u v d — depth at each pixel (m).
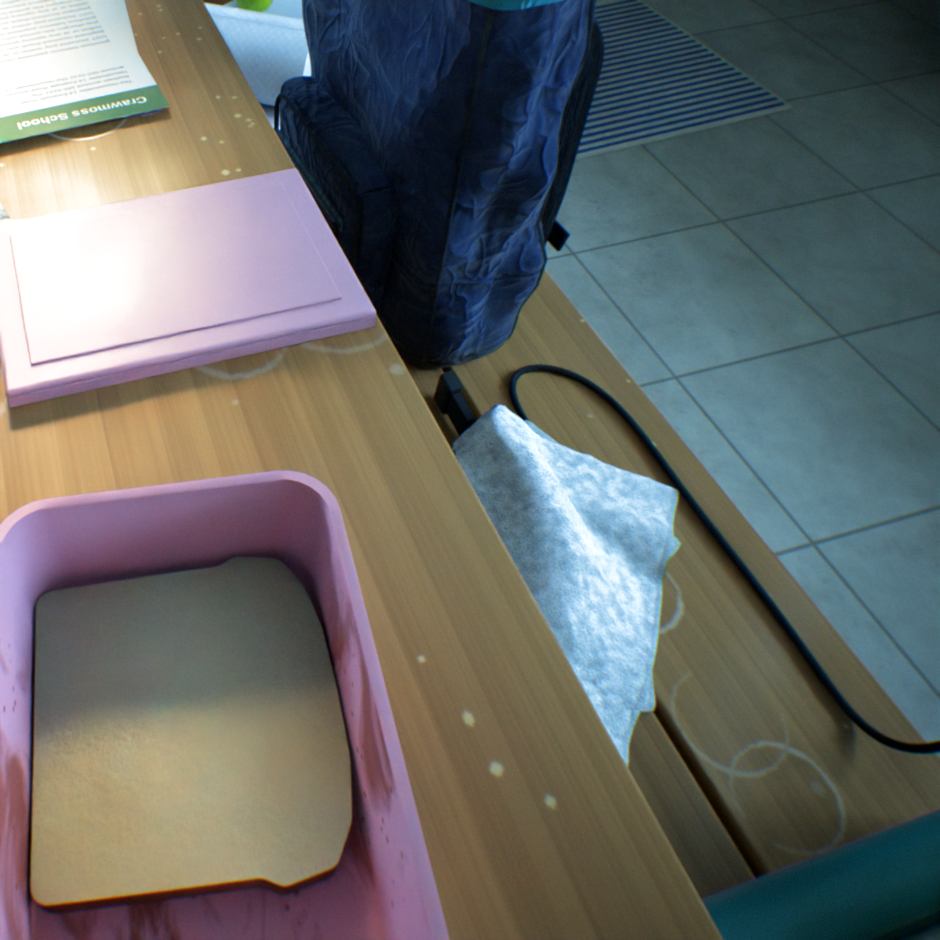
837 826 0.562
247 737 0.307
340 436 0.415
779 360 1.412
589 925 0.281
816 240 1.604
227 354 0.447
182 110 0.609
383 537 0.378
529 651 0.342
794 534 1.200
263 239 0.494
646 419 0.786
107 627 0.336
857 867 0.411
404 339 0.810
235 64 0.649
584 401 0.802
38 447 0.416
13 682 0.302
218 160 0.568
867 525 1.206
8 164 0.571
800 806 0.570
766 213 1.660
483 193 0.682
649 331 1.463
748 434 1.315
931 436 1.303
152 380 0.442
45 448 0.415
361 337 0.459
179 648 0.330
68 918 0.283
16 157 0.577
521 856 0.295
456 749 0.318
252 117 0.601
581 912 0.283
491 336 0.802
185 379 0.442
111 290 0.470
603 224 1.652
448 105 0.642
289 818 0.289
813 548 1.184
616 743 0.591
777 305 1.495
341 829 0.287
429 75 0.643
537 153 0.663
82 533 0.337
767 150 1.794
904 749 0.569
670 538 0.681
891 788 0.576
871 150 1.784
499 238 0.718
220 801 0.293
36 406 0.433
